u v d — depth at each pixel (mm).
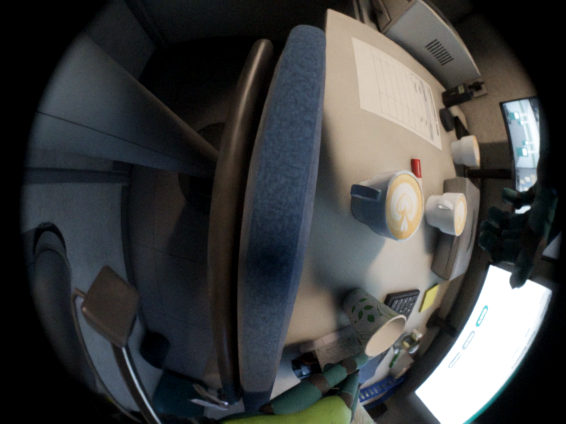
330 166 232
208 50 745
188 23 447
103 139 99
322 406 57
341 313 267
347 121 229
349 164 237
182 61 718
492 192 229
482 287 178
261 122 84
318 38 62
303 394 67
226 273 91
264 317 75
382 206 157
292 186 70
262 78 84
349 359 102
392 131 245
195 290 936
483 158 259
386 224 158
